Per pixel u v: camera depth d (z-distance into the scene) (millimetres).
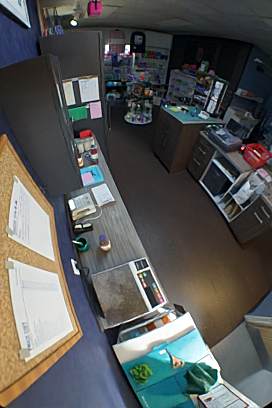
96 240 1017
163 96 5061
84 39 877
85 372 268
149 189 2457
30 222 402
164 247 1905
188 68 3373
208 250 1883
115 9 1334
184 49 3325
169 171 2641
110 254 966
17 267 253
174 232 2036
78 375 232
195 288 1584
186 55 3450
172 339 647
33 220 429
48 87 350
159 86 5023
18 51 411
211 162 2103
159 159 2921
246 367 866
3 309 157
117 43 2984
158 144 2645
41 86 336
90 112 1611
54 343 232
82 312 549
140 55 3583
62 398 130
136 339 649
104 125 1854
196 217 2189
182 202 2339
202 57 2999
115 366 507
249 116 3232
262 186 1543
